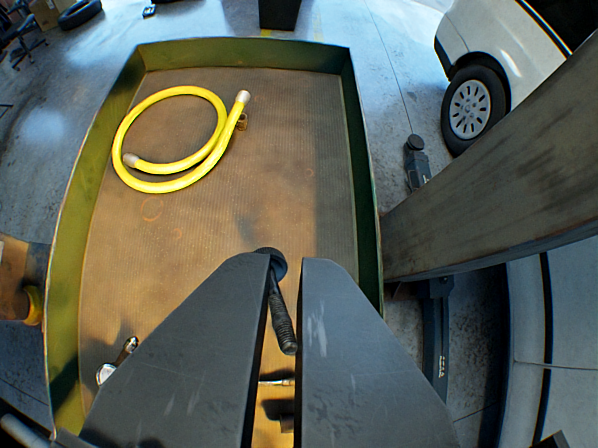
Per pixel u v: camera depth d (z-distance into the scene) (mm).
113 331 291
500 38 893
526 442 571
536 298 812
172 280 330
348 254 377
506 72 919
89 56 1533
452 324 1232
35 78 1403
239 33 1748
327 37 1862
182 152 392
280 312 79
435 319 1104
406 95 1741
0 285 418
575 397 434
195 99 431
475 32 1080
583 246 578
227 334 57
